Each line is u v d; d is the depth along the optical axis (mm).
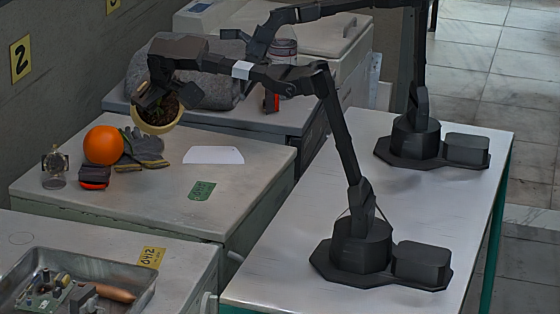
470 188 2720
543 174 4676
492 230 3143
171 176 2644
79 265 2200
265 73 2240
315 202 2626
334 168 2794
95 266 2190
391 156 2848
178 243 2351
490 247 3166
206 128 2994
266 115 2984
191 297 2191
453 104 5335
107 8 3141
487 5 6788
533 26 6459
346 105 3552
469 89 5518
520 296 3802
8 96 2657
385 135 2987
